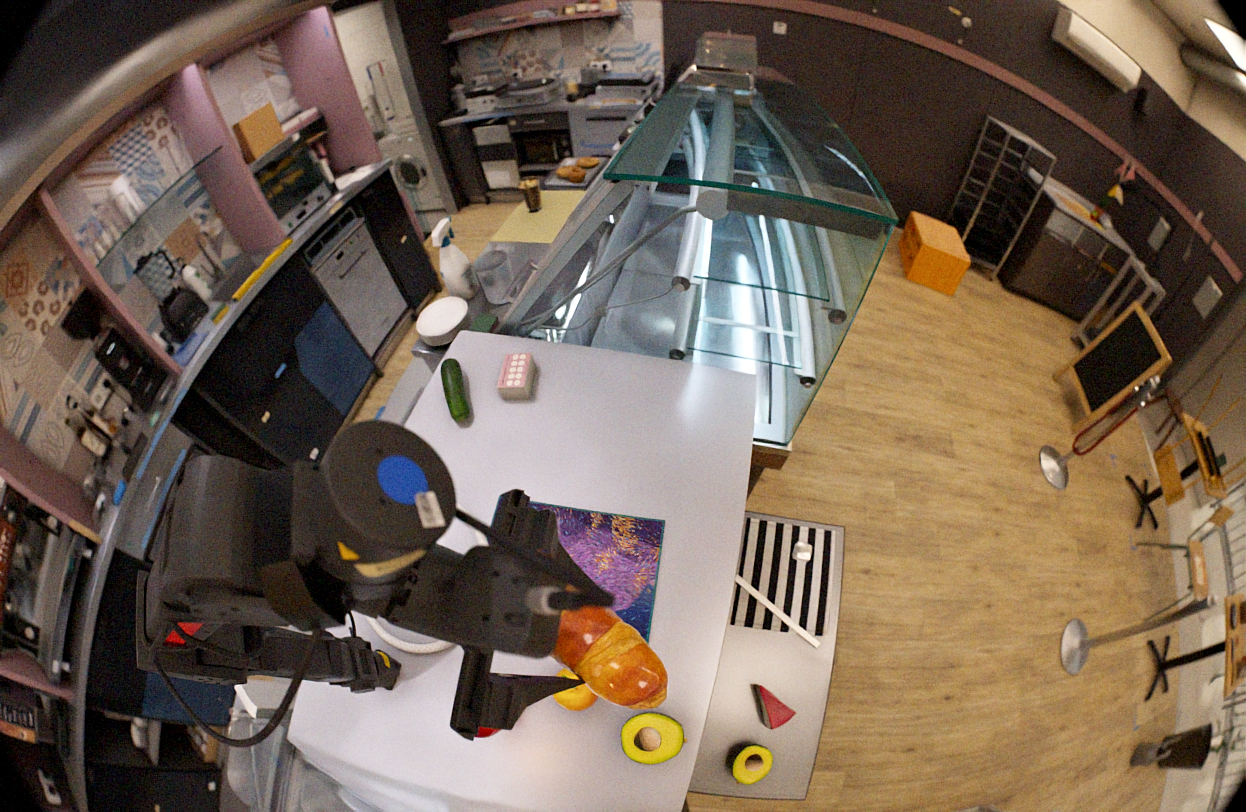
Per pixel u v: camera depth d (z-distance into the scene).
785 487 1.718
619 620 0.279
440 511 0.156
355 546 0.125
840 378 2.031
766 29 1.940
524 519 0.264
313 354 1.626
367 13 1.980
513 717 0.184
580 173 1.495
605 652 0.254
